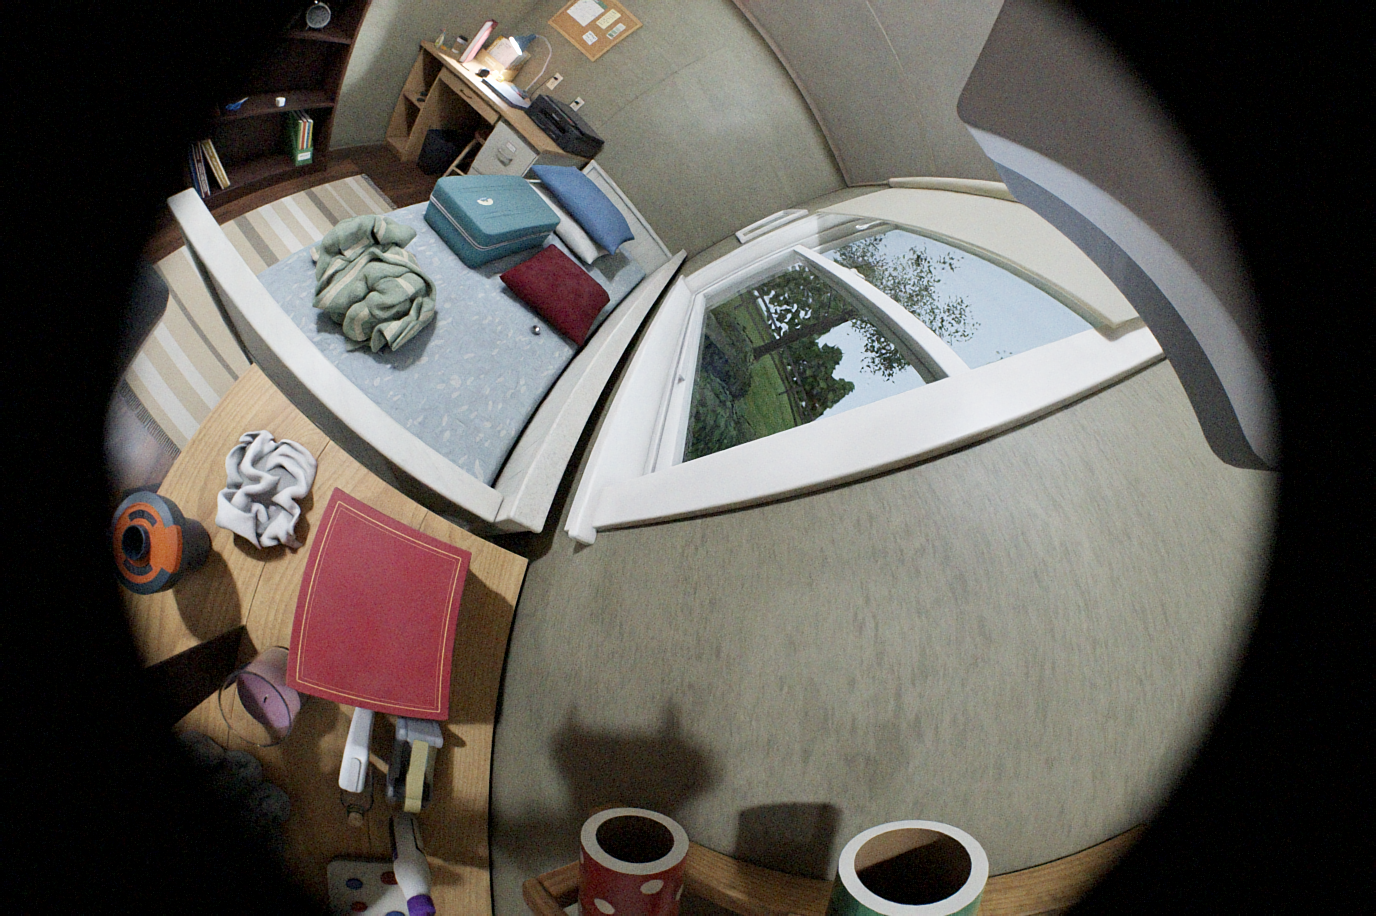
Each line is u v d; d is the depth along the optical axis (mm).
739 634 144
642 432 436
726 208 1216
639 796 82
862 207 425
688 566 200
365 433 163
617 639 191
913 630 86
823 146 733
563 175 637
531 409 657
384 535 118
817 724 82
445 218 332
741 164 949
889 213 319
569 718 154
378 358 272
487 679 207
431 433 388
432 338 399
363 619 72
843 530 146
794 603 138
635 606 203
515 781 106
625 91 519
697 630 161
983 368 112
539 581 315
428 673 101
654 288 836
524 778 109
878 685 79
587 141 694
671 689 140
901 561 112
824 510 162
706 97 575
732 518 203
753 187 1071
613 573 242
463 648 202
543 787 98
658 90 532
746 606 154
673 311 721
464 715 147
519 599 322
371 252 152
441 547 167
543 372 714
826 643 112
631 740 121
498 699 211
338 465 123
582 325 802
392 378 307
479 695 183
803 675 107
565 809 76
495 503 330
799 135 711
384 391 289
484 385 529
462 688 169
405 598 116
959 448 117
